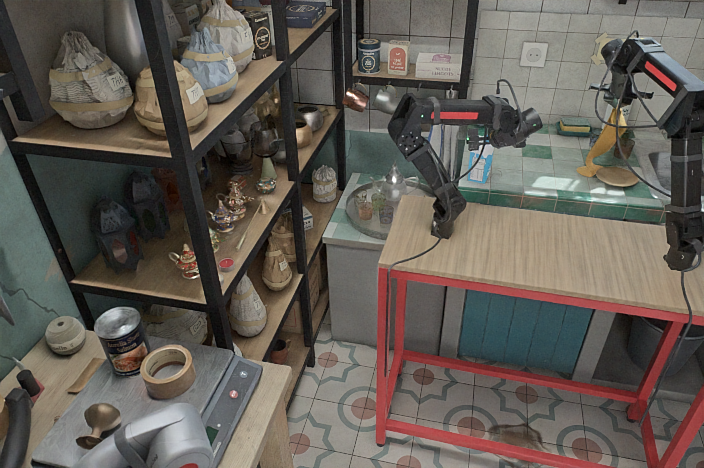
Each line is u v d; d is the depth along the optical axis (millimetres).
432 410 2048
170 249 1433
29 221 1192
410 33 2001
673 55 1829
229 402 1072
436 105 1279
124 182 1504
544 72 1958
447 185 1412
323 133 1989
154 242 1459
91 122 1124
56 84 1086
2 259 1134
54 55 1203
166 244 1451
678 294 1316
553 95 1998
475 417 2019
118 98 1124
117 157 1059
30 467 999
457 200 1453
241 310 1615
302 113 1958
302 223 1820
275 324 1732
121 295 1306
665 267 1399
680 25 1774
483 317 2037
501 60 1969
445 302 2033
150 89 1048
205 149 1101
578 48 1886
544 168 1788
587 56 1894
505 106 1321
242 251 1420
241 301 1606
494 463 1869
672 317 1300
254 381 1125
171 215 1565
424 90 2114
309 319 2066
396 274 1446
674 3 1752
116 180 1469
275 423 1182
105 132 1134
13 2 1083
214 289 1216
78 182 1327
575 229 1542
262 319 1658
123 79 1136
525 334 2037
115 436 598
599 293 1324
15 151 1114
